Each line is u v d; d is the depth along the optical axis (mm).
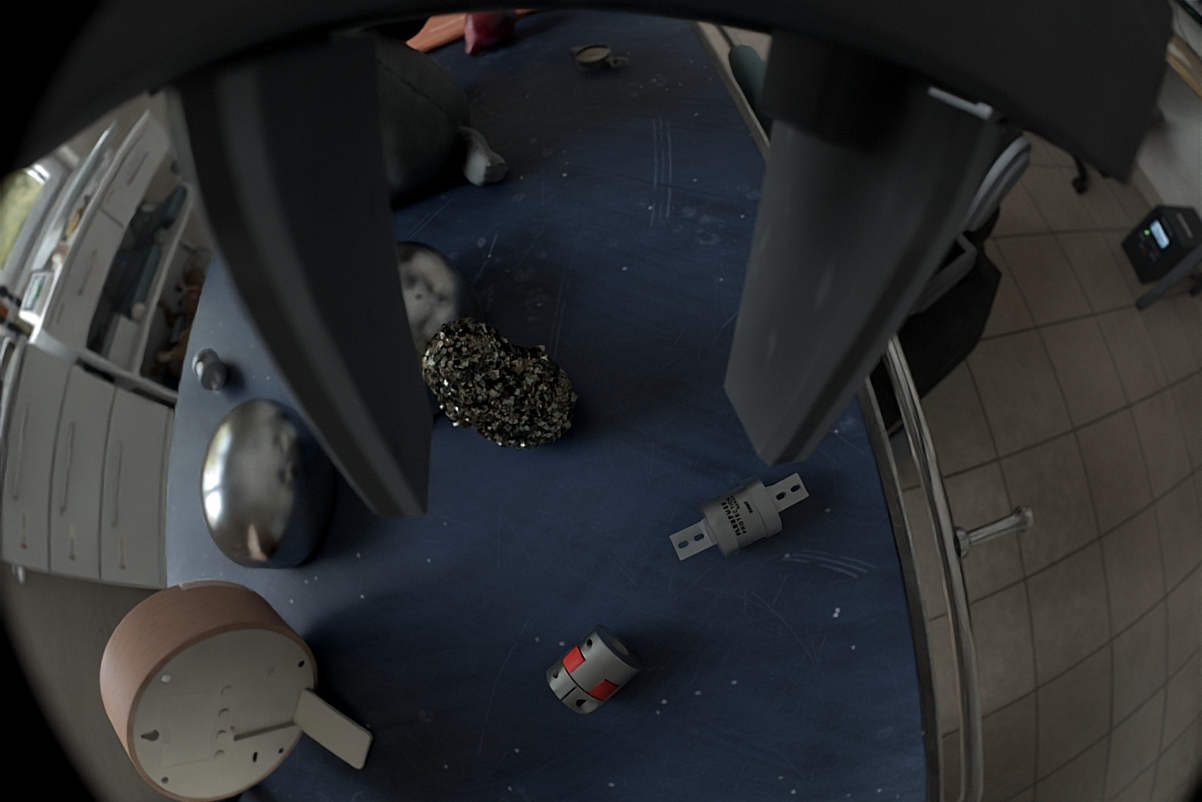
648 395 249
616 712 199
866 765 171
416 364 66
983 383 952
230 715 141
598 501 235
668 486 232
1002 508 856
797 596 207
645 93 331
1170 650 588
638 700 200
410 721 206
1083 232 1034
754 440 76
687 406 244
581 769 190
